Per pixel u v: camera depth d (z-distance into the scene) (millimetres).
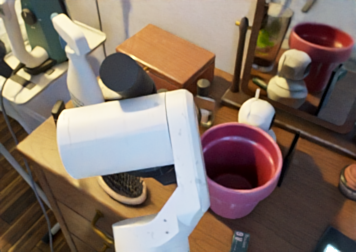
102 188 760
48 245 1617
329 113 787
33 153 819
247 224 717
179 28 1014
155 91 430
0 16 837
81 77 763
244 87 860
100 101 803
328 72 738
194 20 969
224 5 892
